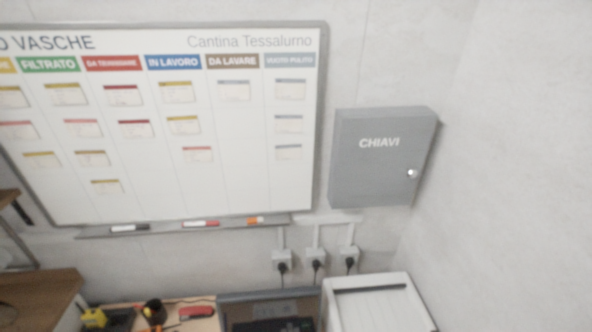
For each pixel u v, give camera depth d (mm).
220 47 681
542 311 565
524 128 585
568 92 496
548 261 547
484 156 699
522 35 579
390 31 710
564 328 523
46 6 611
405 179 899
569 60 492
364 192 914
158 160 843
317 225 1066
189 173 880
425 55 753
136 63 683
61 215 926
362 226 1120
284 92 757
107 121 759
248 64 710
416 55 751
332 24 687
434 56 757
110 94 715
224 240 1088
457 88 786
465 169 770
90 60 669
